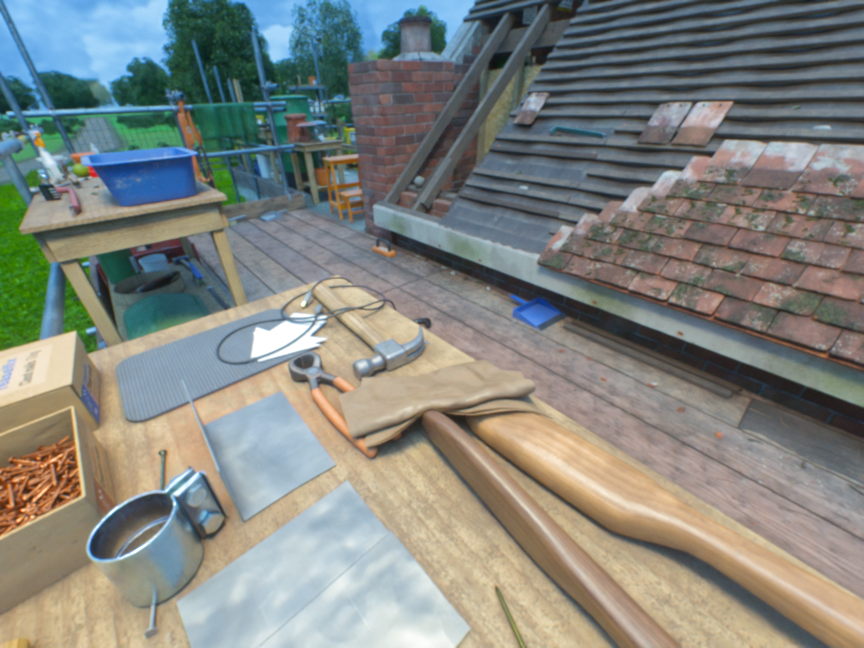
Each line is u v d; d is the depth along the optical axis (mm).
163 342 643
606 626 262
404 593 302
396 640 276
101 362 598
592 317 2202
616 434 1446
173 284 2116
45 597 311
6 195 19642
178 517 306
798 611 252
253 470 409
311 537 344
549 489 379
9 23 2792
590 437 434
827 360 1287
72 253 1243
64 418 404
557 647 271
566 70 2574
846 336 1224
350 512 363
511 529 329
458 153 2959
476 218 2493
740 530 337
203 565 328
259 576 317
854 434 1474
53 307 1187
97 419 478
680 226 1655
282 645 276
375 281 2742
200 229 1452
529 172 2382
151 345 636
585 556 284
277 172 5568
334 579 313
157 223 1358
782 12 1817
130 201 1316
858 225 1318
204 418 482
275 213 4442
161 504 328
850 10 1677
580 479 344
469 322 2199
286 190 4528
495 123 3816
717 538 286
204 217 1445
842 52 1600
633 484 334
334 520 357
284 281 2800
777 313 1375
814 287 1308
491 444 416
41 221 1191
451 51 3516
